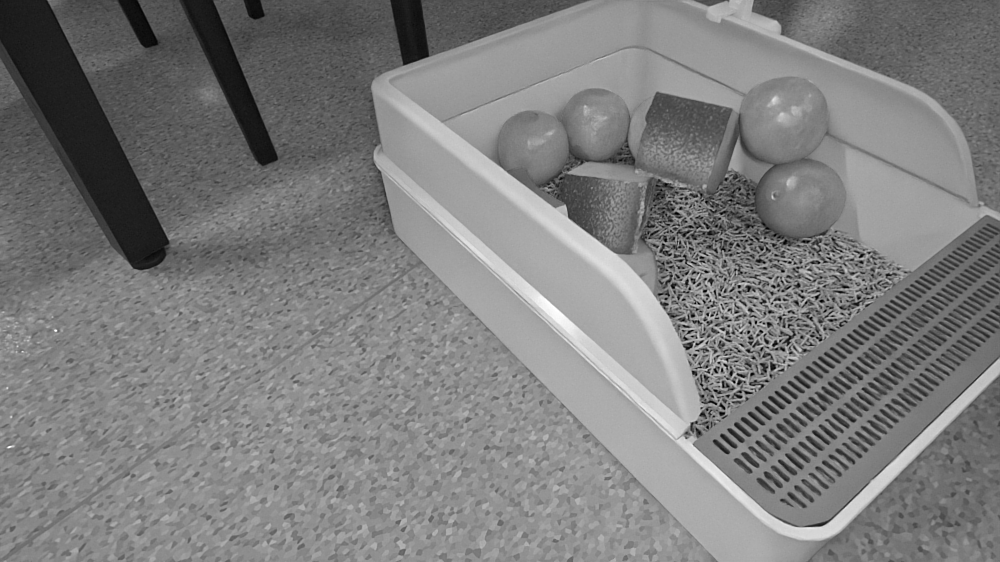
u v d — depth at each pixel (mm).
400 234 710
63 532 496
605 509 495
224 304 662
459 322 634
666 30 763
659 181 764
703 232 699
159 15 1186
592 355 470
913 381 449
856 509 385
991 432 530
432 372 592
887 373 455
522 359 587
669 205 727
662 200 736
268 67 1027
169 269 702
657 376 424
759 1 1141
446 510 499
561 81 776
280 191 795
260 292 672
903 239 642
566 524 488
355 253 710
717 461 412
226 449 543
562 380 536
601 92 747
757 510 386
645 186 596
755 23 680
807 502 391
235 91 757
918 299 503
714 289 634
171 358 614
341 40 1087
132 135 897
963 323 488
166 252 722
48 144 888
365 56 1042
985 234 555
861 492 393
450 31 1097
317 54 1053
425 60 633
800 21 1079
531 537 482
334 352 613
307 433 551
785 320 606
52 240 743
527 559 470
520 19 1122
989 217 567
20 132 913
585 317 466
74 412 574
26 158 865
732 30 691
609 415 494
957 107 877
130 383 595
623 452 504
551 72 751
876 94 598
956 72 944
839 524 379
